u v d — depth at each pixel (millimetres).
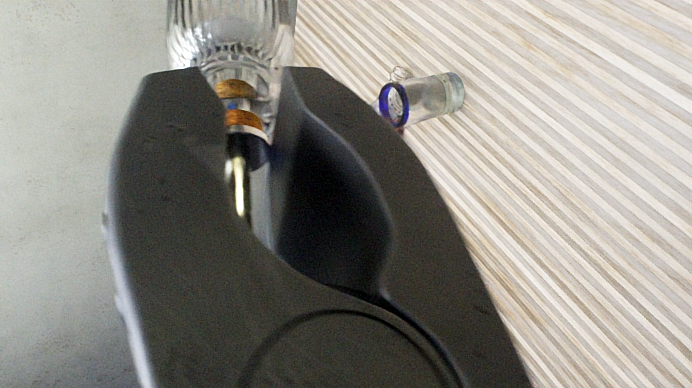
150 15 726
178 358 70
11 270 864
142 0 706
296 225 146
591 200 420
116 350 1173
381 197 101
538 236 480
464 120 533
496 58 476
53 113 734
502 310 547
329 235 130
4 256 838
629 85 370
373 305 84
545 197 462
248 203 152
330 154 118
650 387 410
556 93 427
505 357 84
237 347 74
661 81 350
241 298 79
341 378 74
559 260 464
